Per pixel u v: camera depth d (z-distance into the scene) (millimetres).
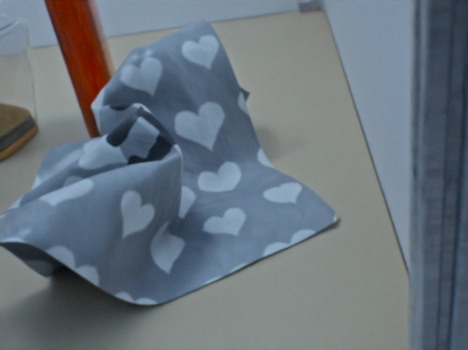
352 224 387
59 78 784
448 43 150
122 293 329
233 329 320
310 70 654
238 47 775
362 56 454
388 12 313
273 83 638
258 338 311
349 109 546
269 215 403
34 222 290
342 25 601
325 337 304
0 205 492
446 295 204
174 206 375
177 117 449
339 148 482
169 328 329
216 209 414
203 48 444
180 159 363
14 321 356
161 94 443
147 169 344
